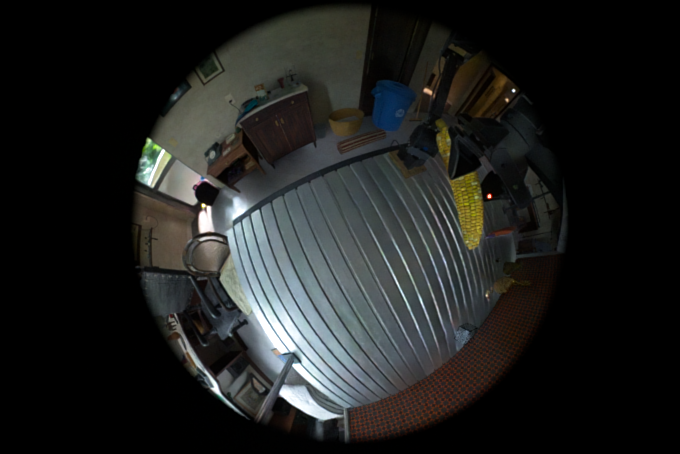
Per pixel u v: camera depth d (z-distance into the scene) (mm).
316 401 354
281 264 366
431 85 2538
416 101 1585
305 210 421
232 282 621
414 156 385
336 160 1451
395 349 311
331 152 1477
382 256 401
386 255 391
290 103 734
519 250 1265
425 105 2107
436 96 200
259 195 1310
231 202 1270
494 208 480
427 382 216
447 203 449
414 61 692
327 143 1512
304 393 389
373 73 1341
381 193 437
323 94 1042
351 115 1484
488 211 467
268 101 613
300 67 579
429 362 282
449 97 2354
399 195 441
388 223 413
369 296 360
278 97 624
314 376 266
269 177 1367
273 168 1398
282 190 423
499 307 297
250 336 898
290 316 336
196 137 475
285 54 371
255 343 879
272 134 937
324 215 420
